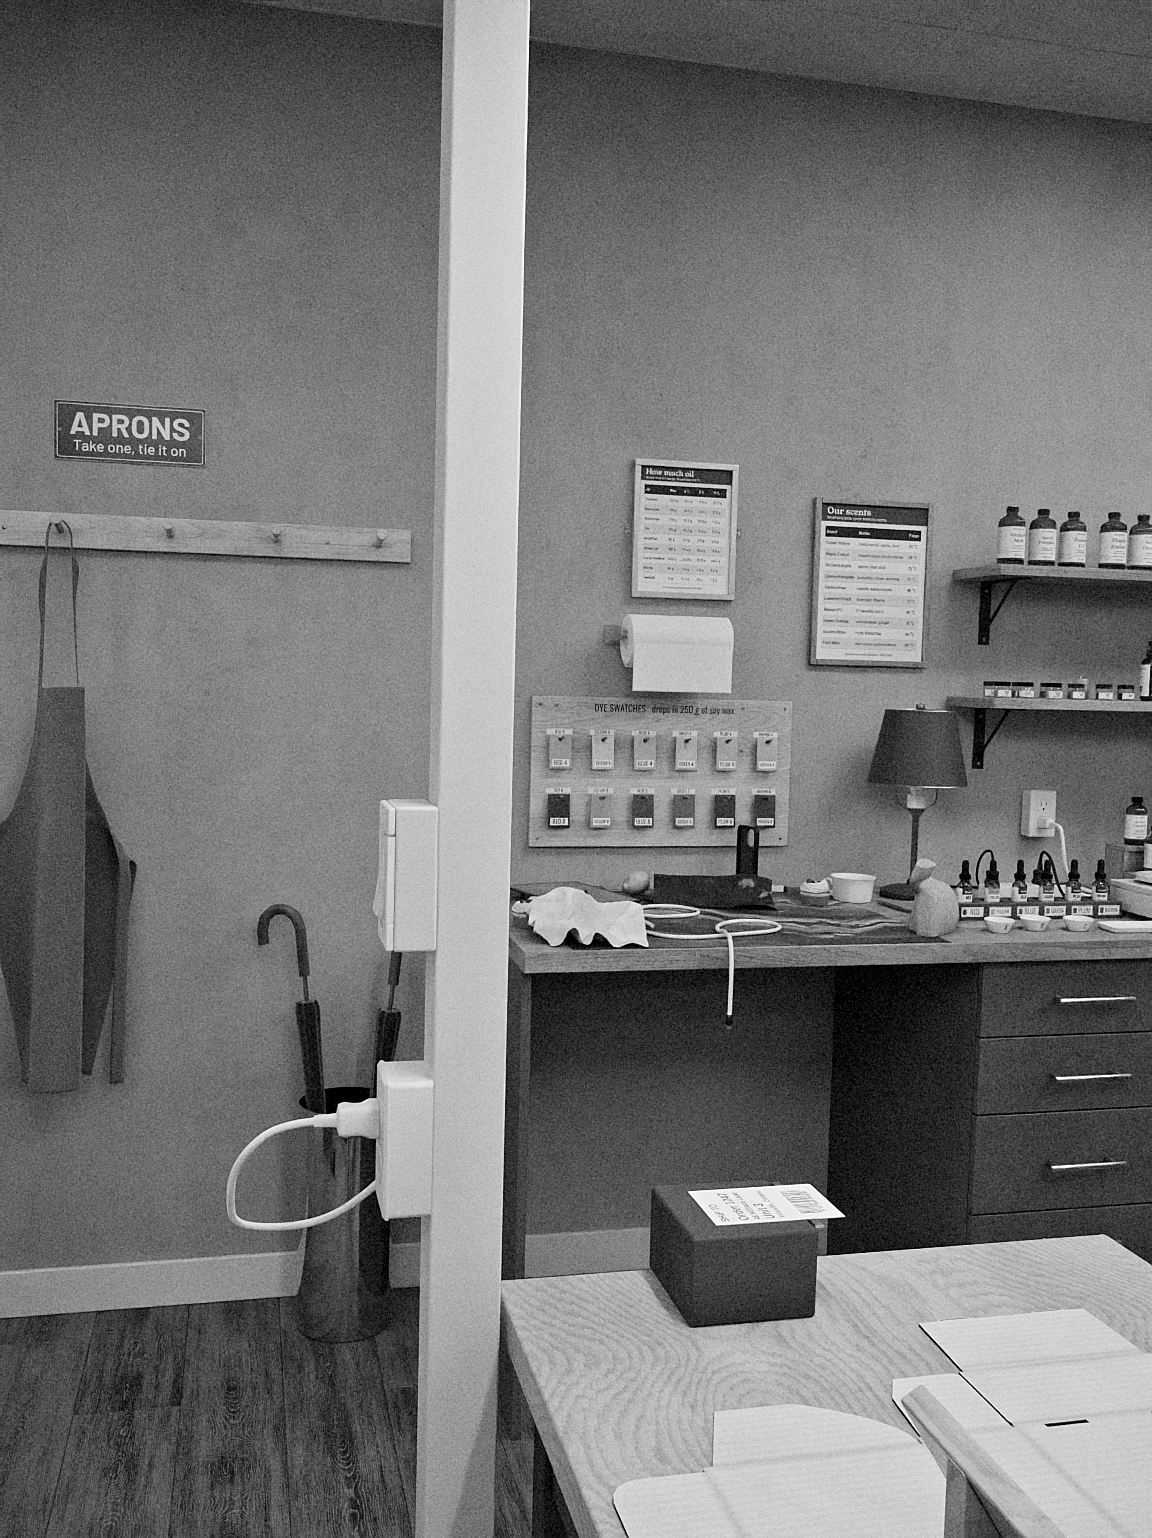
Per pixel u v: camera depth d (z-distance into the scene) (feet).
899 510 10.743
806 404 10.534
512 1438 8.268
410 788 10.058
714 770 10.524
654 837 10.454
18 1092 9.590
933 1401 1.534
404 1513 7.529
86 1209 9.754
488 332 3.568
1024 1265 4.155
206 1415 8.463
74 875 8.986
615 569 10.287
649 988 10.594
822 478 10.607
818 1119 11.001
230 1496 7.643
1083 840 11.362
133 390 9.421
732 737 10.538
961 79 10.335
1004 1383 3.428
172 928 9.746
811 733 10.743
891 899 10.310
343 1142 9.313
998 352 10.865
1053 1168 8.814
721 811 10.505
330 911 9.991
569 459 10.146
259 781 9.808
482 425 3.582
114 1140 9.763
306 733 9.858
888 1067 10.020
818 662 10.656
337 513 9.794
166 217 9.388
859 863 10.918
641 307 10.185
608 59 9.994
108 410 9.381
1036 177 10.828
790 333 10.462
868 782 10.408
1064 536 10.664
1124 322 11.097
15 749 9.419
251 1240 10.038
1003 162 10.756
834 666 10.745
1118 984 8.987
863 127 10.474
